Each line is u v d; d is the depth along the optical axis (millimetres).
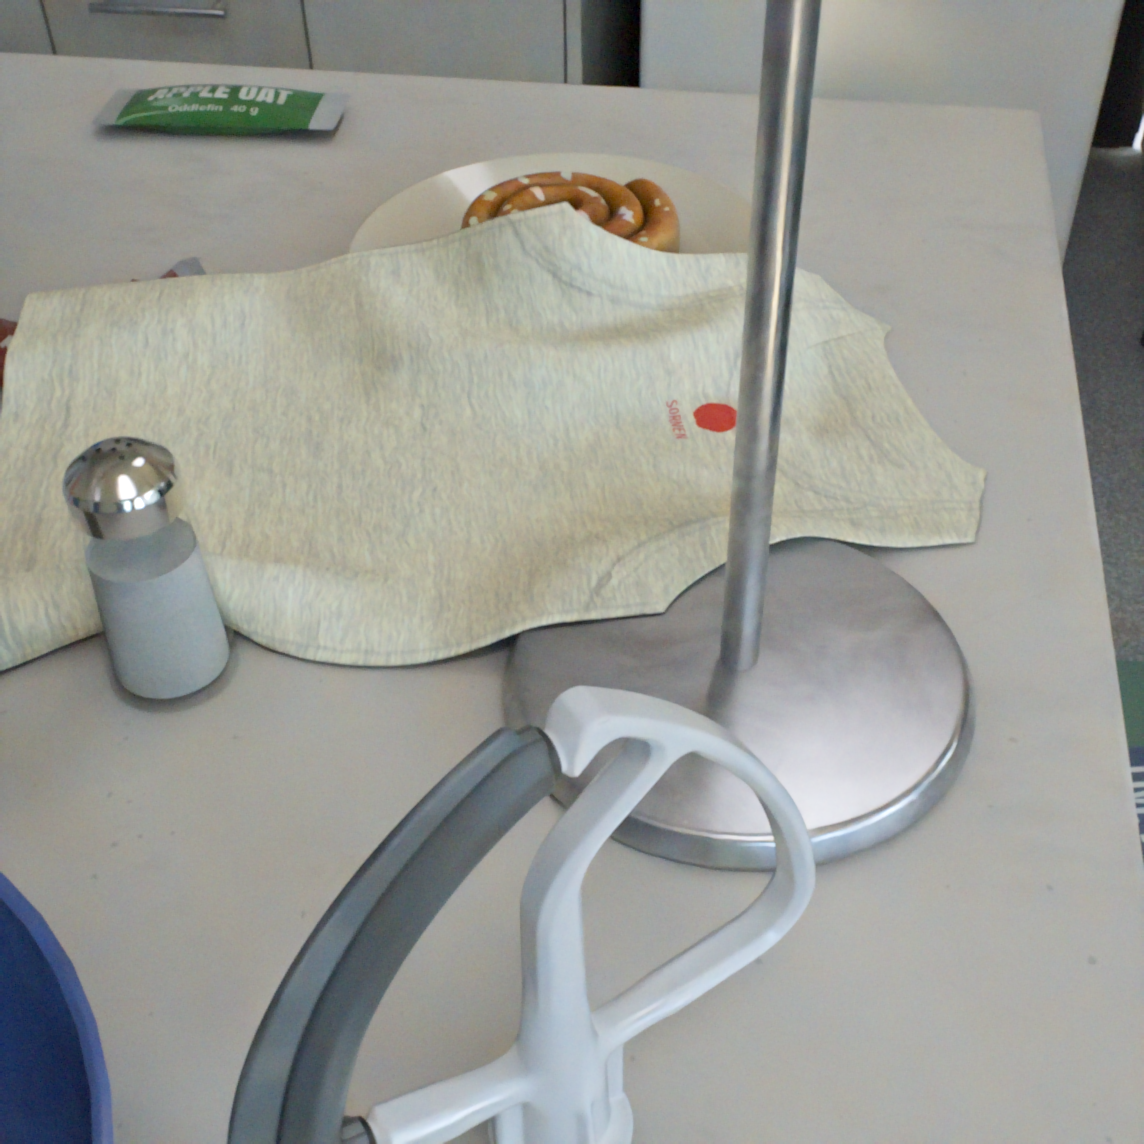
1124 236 2158
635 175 695
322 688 464
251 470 547
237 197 717
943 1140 348
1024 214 691
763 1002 377
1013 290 639
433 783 434
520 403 567
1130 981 379
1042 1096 356
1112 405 1836
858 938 391
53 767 441
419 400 572
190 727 452
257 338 607
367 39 1866
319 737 448
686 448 552
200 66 840
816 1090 358
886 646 456
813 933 392
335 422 567
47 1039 329
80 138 771
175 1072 365
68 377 584
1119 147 2378
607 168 700
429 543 513
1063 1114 352
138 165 746
